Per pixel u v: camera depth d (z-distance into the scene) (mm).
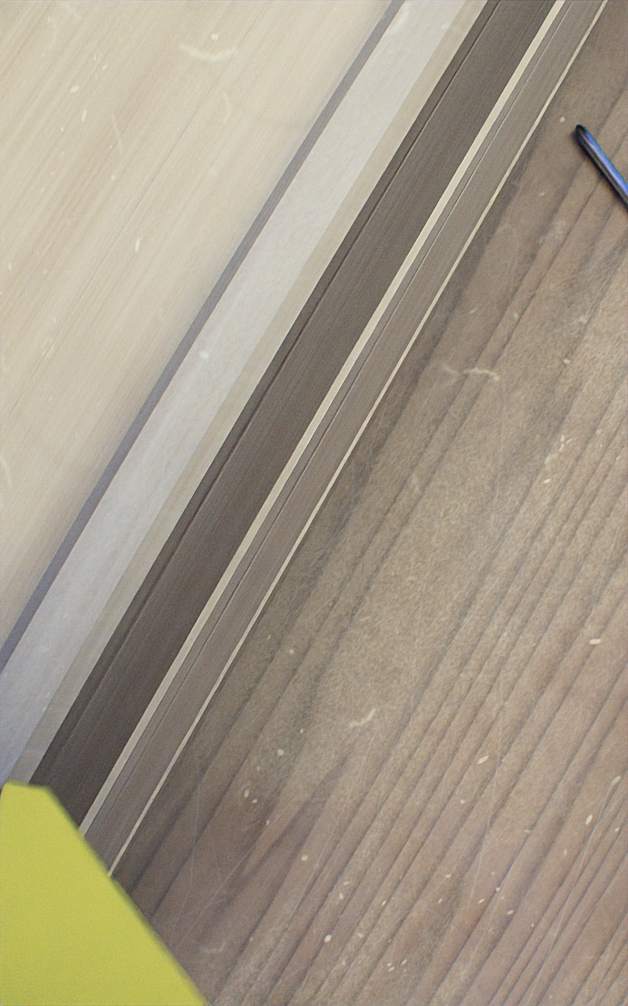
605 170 447
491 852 414
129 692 287
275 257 258
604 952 408
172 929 411
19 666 245
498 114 351
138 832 394
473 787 418
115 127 425
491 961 408
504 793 418
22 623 248
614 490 435
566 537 432
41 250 418
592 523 433
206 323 256
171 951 410
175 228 418
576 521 433
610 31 464
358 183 261
